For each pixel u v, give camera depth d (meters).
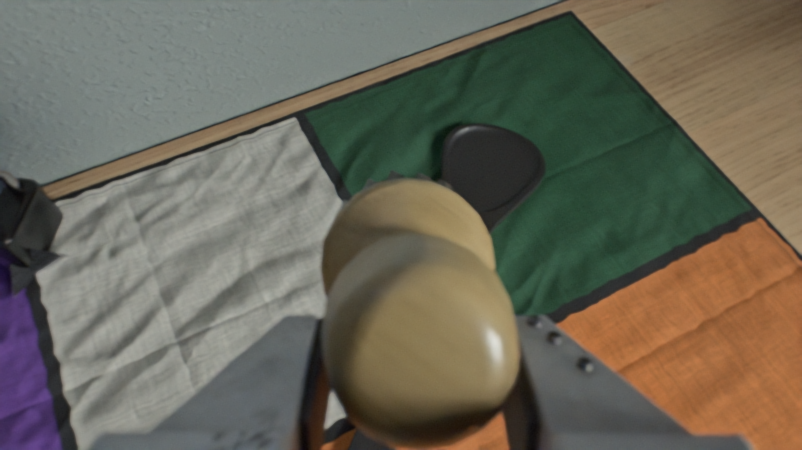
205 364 0.355
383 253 0.108
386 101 0.463
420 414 0.097
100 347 0.358
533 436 0.101
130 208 0.408
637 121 0.459
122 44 0.364
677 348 0.368
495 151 0.436
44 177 0.418
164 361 0.355
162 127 0.432
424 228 0.165
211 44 0.395
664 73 0.487
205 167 0.427
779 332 0.375
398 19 0.458
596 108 0.465
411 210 0.169
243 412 0.098
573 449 0.086
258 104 0.459
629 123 0.458
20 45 0.335
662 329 0.374
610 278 0.391
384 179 0.426
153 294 0.376
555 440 0.088
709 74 0.488
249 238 0.399
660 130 0.455
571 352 0.114
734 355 0.367
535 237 0.405
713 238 0.408
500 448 0.335
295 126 0.448
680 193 0.427
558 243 0.403
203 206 0.410
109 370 0.351
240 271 0.386
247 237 0.399
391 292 0.097
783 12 0.529
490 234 0.405
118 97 0.394
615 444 0.087
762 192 0.430
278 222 0.405
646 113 0.464
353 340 0.097
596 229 0.409
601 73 0.484
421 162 0.434
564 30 0.508
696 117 0.464
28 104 0.367
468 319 0.096
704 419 0.346
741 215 0.418
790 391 0.356
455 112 0.459
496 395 0.098
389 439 0.100
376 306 0.096
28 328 0.363
